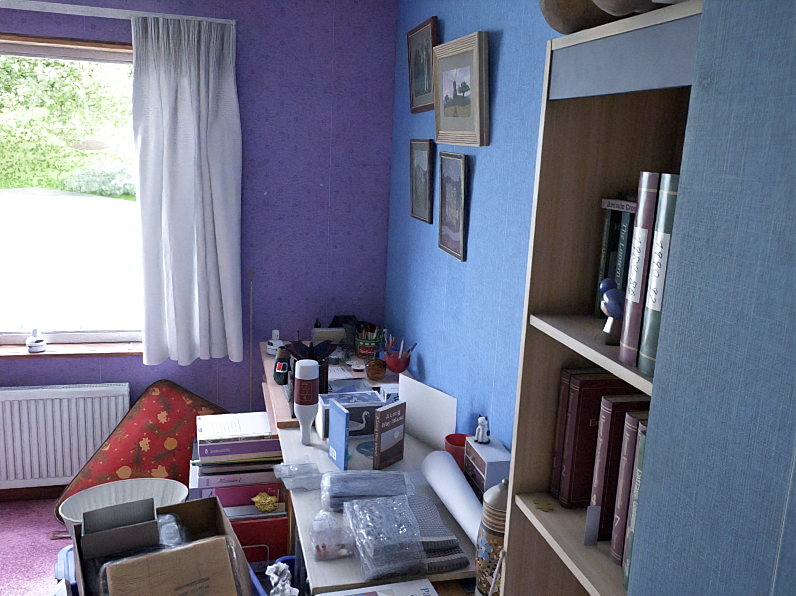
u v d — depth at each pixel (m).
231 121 3.209
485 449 2.085
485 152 2.294
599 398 1.305
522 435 1.369
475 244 2.387
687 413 0.478
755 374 0.418
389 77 3.429
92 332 3.491
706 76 0.458
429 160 2.796
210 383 3.541
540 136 1.258
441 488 2.014
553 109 1.243
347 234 3.544
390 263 3.548
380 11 3.355
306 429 2.406
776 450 0.403
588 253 1.319
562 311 1.332
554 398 1.368
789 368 0.394
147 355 3.274
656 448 0.511
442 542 1.762
